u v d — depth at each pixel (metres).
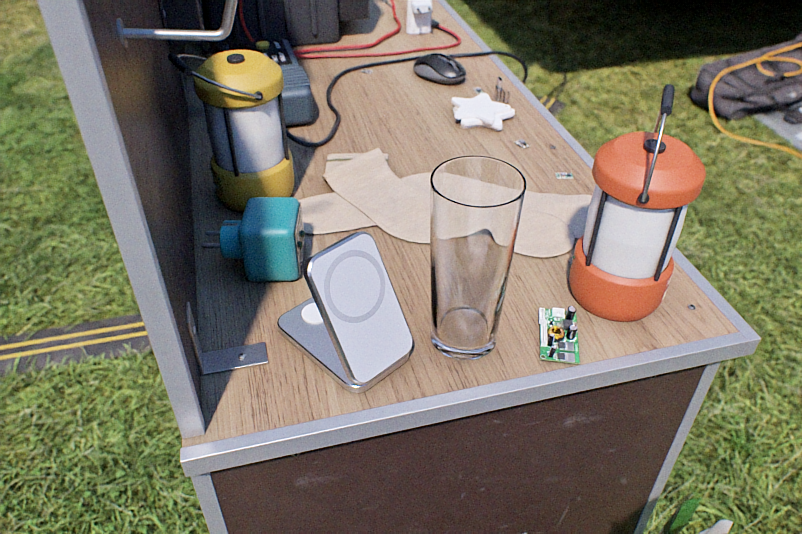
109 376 1.469
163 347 0.435
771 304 1.700
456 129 0.868
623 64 2.882
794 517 1.261
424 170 0.790
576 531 0.762
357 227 0.696
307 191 0.752
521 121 0.888
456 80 0.957
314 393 0.530
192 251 0.641
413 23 1.111
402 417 0.516
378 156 0.764
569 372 0.549
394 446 0.565
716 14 3.331
